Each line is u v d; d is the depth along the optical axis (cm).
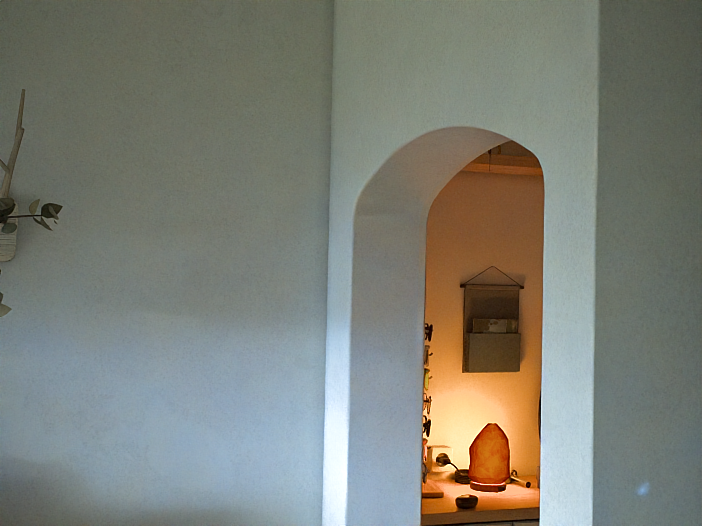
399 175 190.5
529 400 282.0
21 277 191.8
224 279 205.5
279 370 209.2
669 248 120.7
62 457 193.8
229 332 205.7
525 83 133.8
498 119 140.8
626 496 117.8
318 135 213.3
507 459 256.3
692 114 122.2
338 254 206.9
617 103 118.5
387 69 183.2
